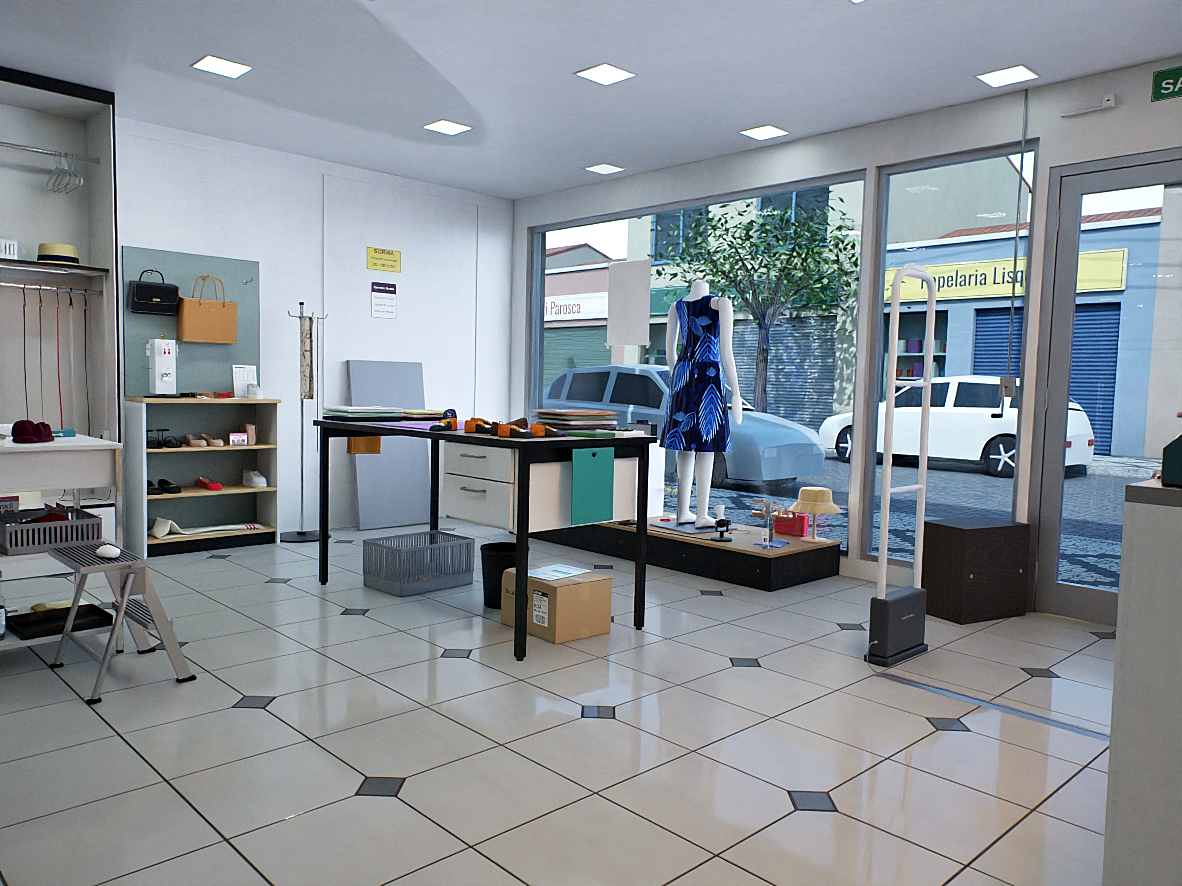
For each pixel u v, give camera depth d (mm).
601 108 4689
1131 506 1525
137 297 5104
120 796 2238
